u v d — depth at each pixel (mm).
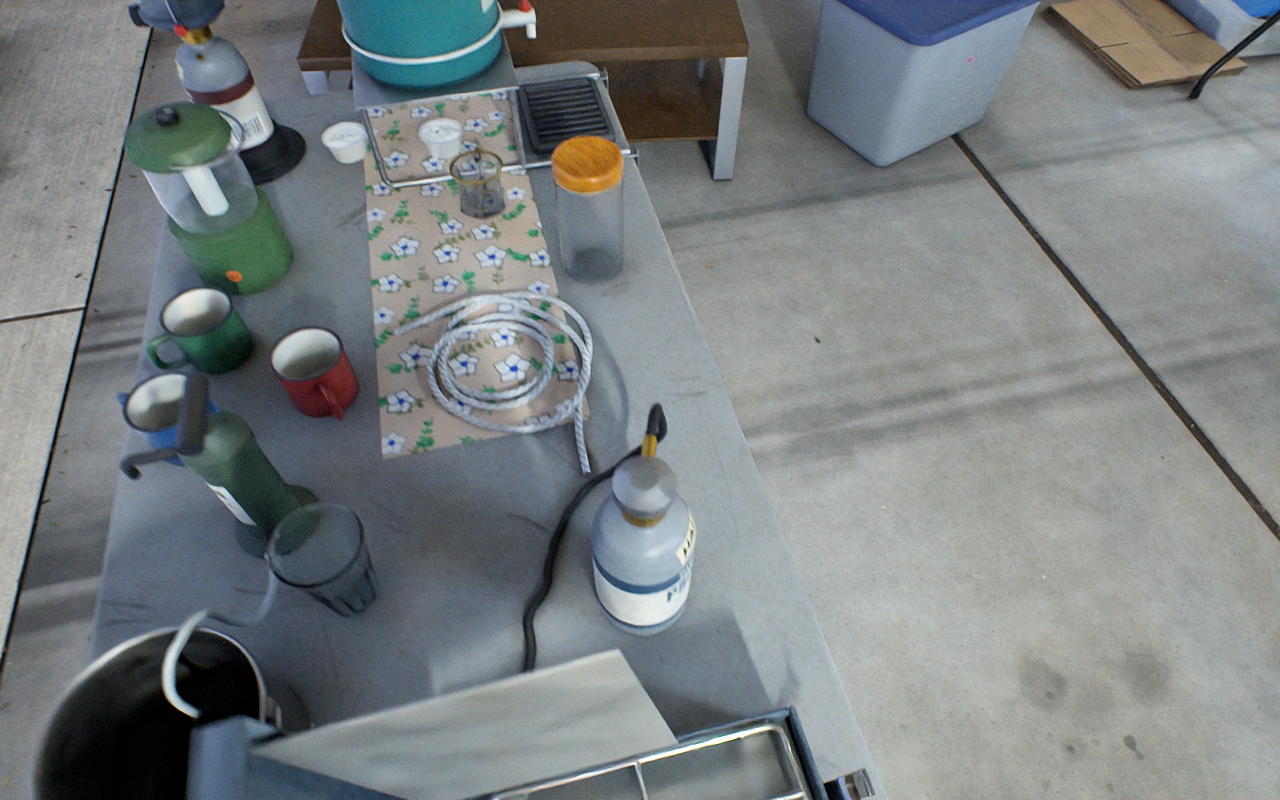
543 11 2150
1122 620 1579
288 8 3038
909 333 2039
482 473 918
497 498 898
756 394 1919
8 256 2204
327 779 498
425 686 772
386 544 863
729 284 2145
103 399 1905
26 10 3024
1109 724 1459
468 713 436
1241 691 1496
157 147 910
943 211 2329
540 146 1264
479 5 1078
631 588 696
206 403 714
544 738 517
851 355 1994
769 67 2796
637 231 1171
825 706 761
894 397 1914
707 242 2246
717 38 2068
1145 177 2428
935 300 2111
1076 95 2695
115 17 2994
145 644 679
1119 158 2485
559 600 825
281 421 962
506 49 1194
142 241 2243
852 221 2302
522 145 1220
